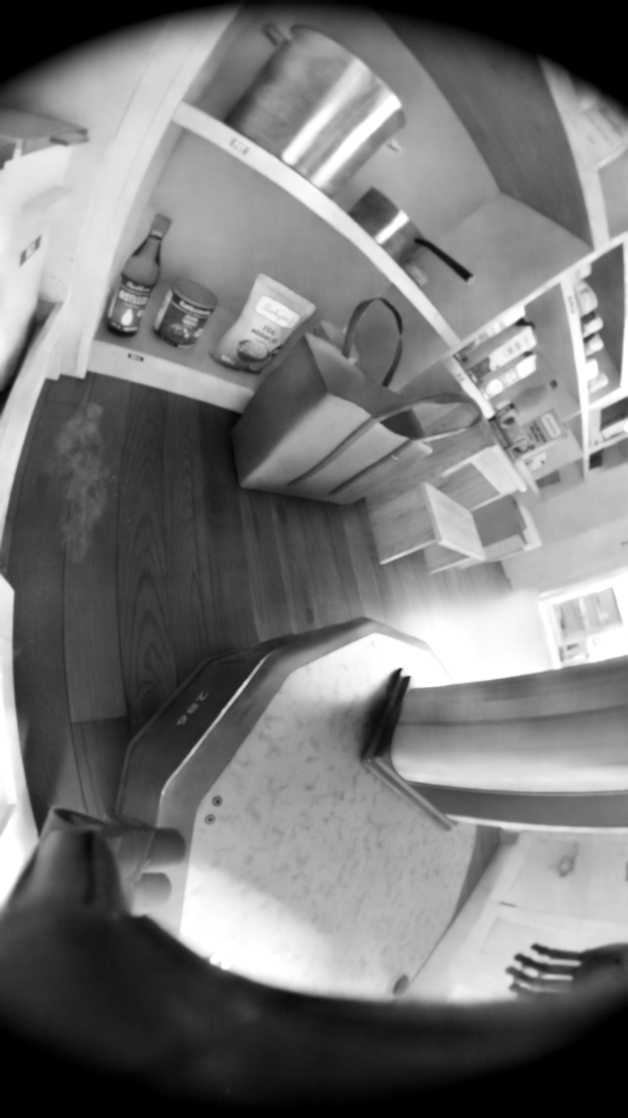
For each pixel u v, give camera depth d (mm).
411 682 354
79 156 142
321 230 534
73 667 349
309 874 202
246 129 202
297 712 262
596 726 156
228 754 211
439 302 585
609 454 1373
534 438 715
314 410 457
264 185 410
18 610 323
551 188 246
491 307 487
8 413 233
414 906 248
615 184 194
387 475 738
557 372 841
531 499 1814
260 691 250
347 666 321
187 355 549
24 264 177
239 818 193
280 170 229
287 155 234
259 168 223
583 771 150
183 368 537
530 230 373
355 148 232
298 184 250
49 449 410
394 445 606
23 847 137
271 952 148
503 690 250
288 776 232
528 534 1465
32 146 69
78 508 421
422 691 329
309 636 349
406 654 398
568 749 164
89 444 460
